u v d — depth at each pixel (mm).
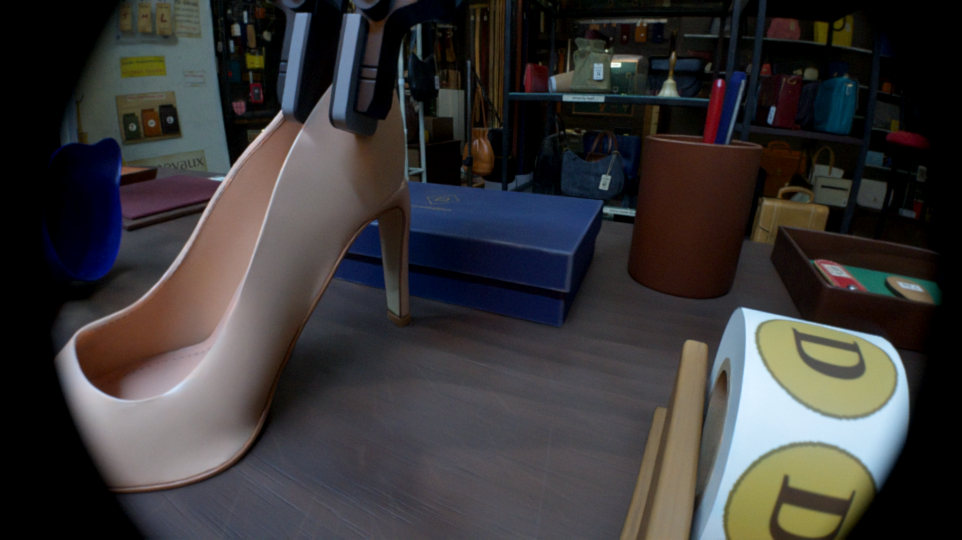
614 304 237
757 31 1166
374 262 246
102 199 258
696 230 229
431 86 1810
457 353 188
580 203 289
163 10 1618
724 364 96
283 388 161
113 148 262
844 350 70
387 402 156
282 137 167
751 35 2720
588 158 1879
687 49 2944
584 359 185
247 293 125
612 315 225
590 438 140
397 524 108
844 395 62
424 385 166
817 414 62
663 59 1728
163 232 354
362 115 137
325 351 187
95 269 242
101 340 134
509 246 203
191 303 162
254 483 117
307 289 144
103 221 261
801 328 78
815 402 63
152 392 136
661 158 233
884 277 266
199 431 117
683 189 226
